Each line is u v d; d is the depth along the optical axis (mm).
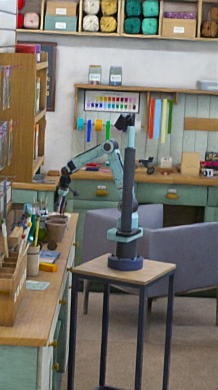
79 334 5684
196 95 6926
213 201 6459
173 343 5599
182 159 6632
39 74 5006
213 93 6754
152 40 6873
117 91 6927
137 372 4016
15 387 3041
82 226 6515
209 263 5809
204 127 6959
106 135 6834
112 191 6461
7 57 4344
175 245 5589
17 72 4355
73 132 6993
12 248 4068
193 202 6463
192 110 6946
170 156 6795
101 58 6904
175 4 6817
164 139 6862
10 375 3034
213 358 5365
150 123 6823
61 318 4704
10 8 4715
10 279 3081
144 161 6857
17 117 4392
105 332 4466
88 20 6643
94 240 5898
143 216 6165
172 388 4868
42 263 3889
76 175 6425
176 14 6702
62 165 7051
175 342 5619
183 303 6472
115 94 6930
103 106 6948
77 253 6550
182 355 5391
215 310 6339
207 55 6885
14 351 3019
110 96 6934
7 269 3235
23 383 3038
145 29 6642
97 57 6903
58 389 4528
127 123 3981
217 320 5976
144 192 6458
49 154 7038
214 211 6470
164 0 6814
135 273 4067
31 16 6644
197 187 6444
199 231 5707
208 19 6832
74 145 7010
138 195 6462
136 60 6901
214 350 5507
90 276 4062
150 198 6464
